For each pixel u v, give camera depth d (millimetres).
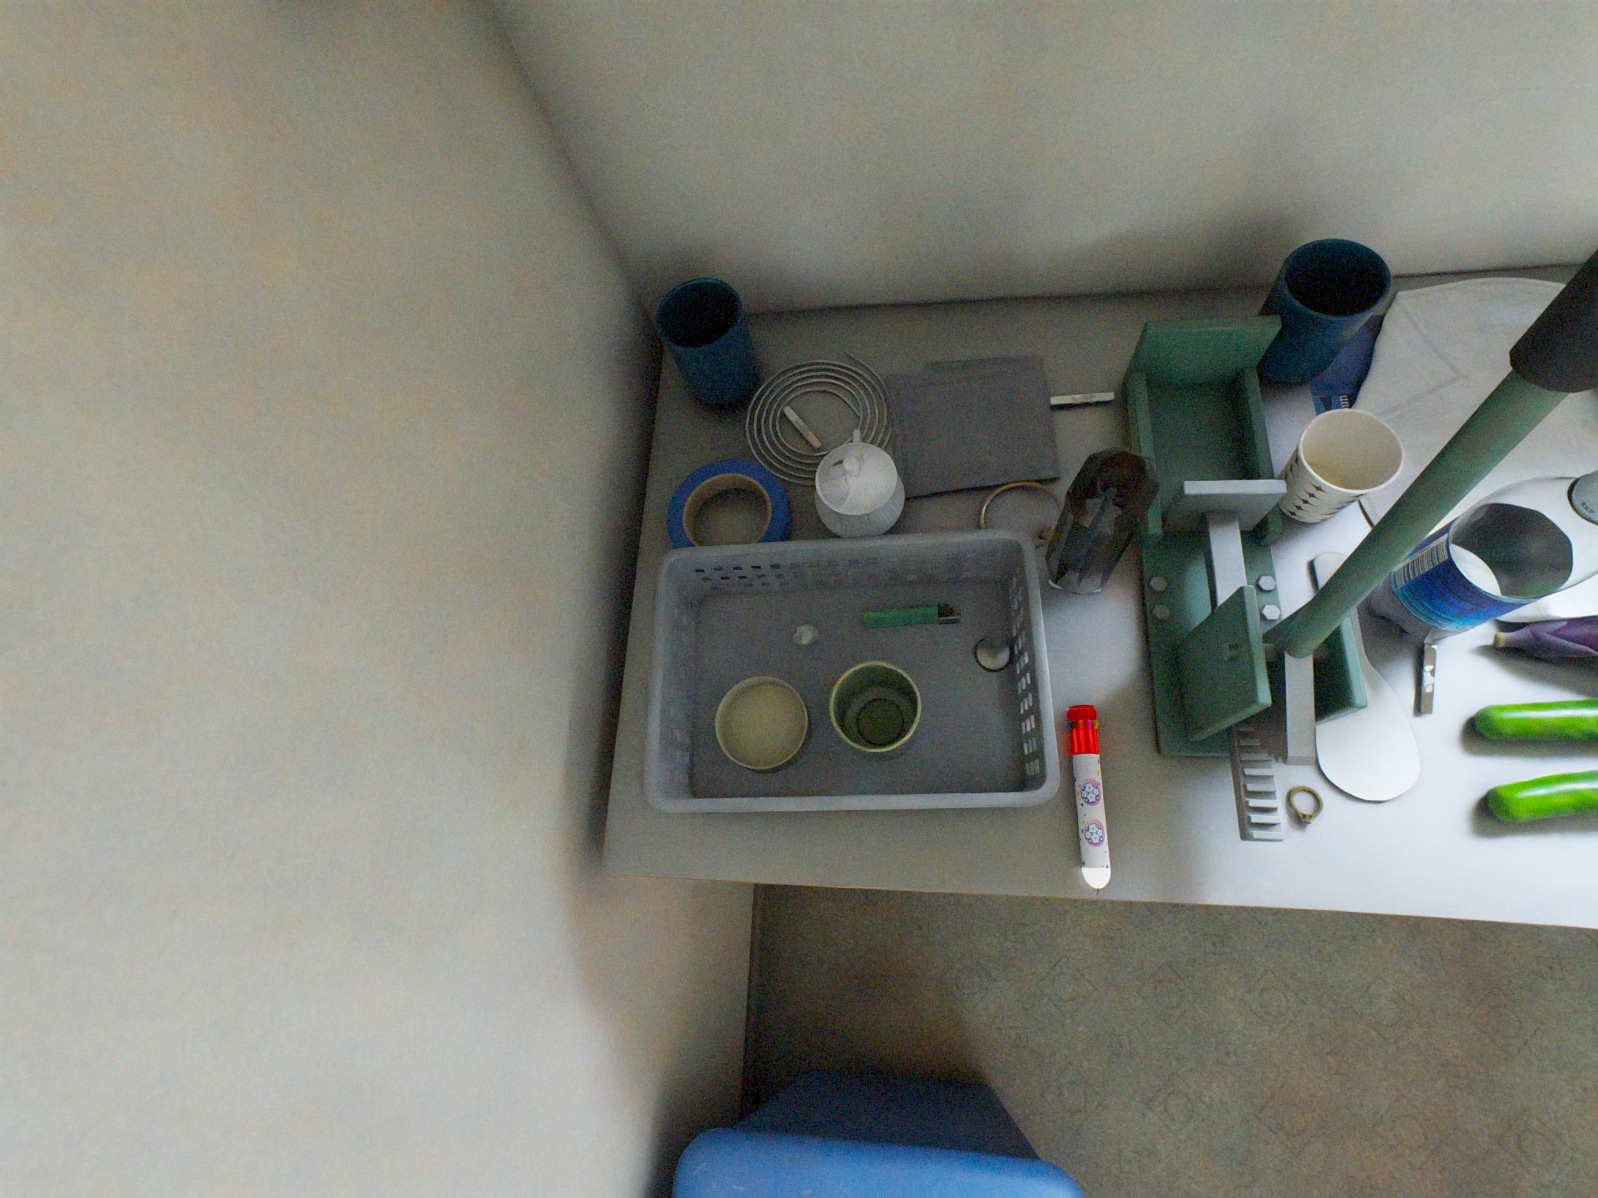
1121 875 614
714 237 745
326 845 394
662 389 823
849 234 734
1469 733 612
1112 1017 1270
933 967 1330
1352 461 665
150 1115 307
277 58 368
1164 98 592
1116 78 579
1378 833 599
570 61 585
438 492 486
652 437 868
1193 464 707
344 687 407
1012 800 563
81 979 282
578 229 684
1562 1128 1153
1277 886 596
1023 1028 1283
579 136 646
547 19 556
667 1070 903
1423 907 579
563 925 649
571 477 670
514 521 577
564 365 657
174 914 315
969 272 774
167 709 312
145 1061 305
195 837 324
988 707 667
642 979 827
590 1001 700
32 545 267
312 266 387
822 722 683
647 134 641
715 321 780
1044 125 617
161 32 314
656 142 648
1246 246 725
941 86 590
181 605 318
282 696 367
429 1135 474
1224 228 706
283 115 370
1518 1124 1160
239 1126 346
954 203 694
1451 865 586
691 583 706
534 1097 600
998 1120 1022
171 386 314
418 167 468
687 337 781
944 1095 1155
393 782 444
